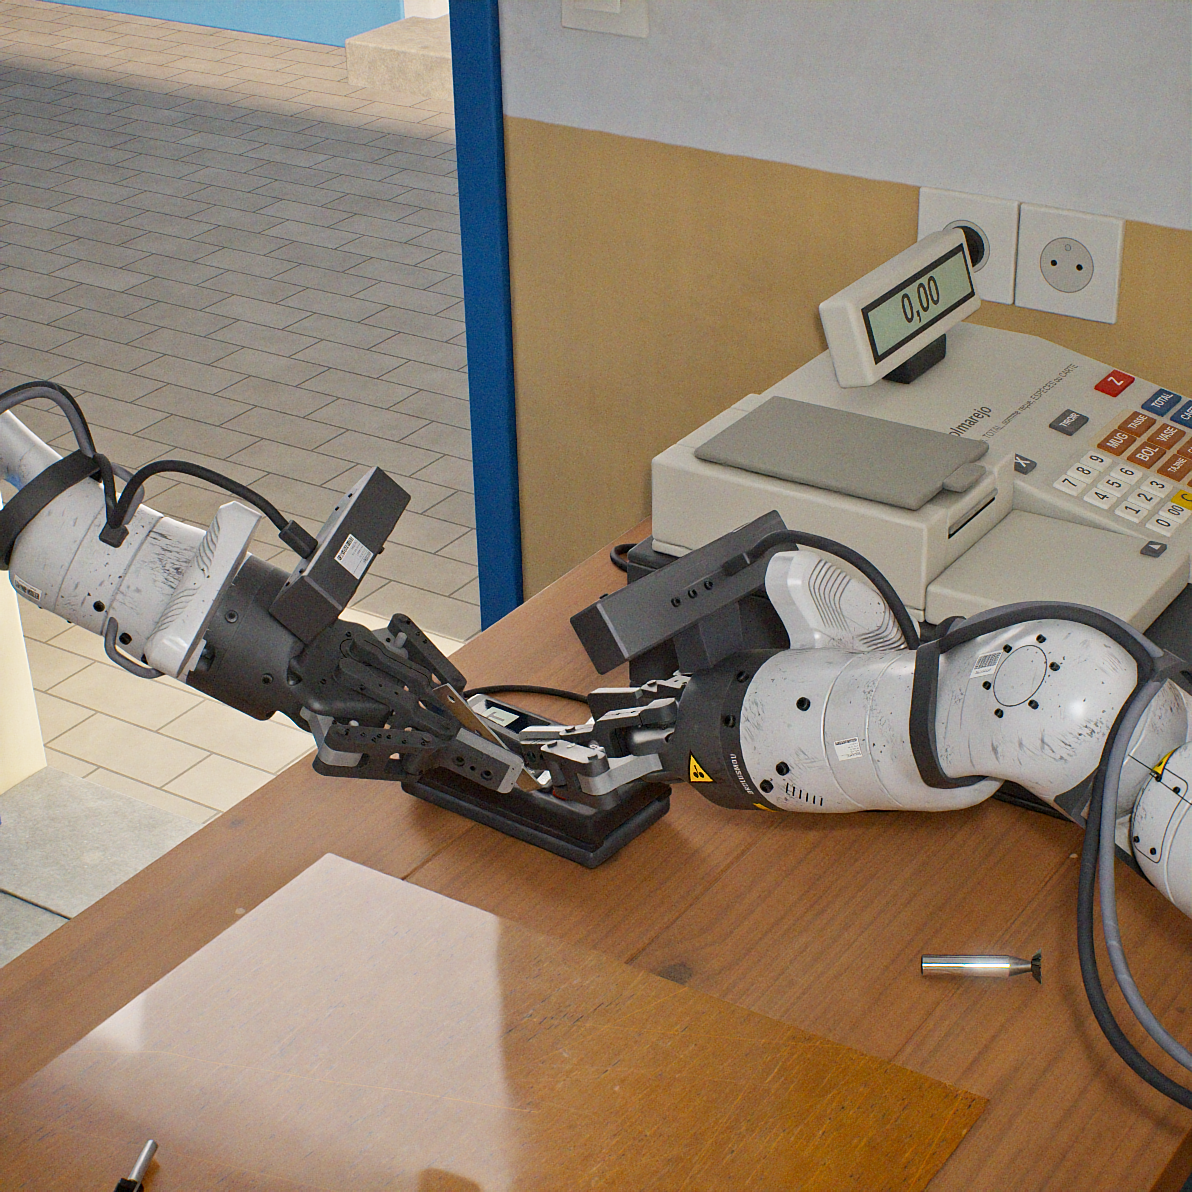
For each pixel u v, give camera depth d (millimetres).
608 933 1346
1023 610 934
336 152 5827
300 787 1494
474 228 2119
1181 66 1697
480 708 1497
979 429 1579
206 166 5748
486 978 1307
